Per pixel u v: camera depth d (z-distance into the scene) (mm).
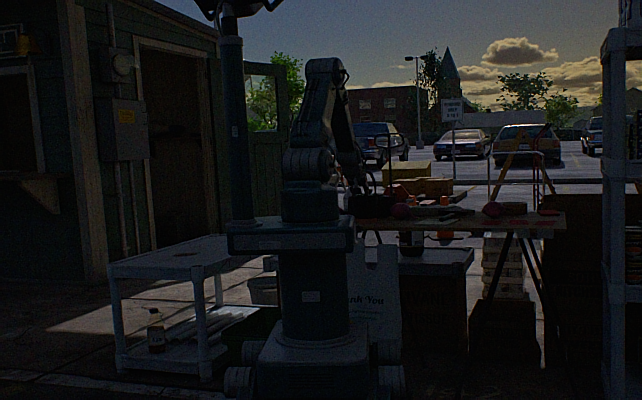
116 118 4192
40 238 4299
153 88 6055
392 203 2314
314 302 1578
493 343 2534
